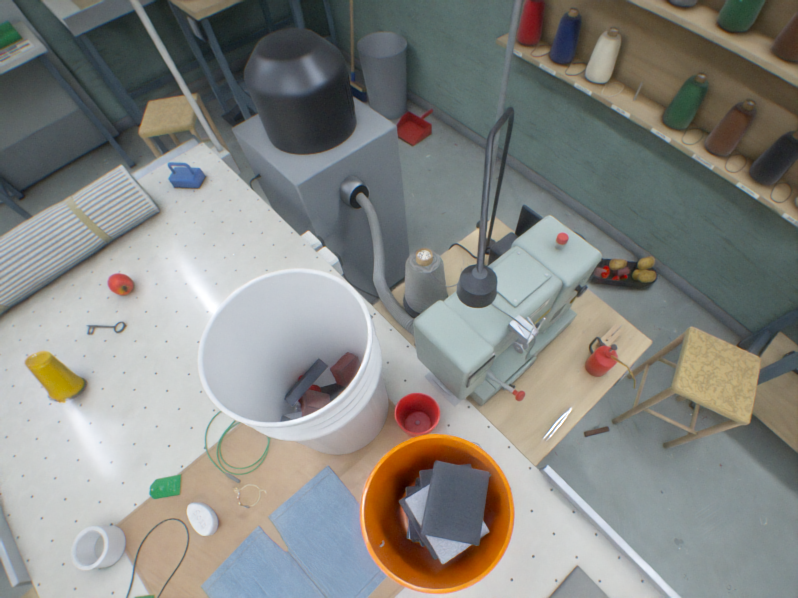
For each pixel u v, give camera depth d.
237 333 0.638
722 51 1.173
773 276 1.562
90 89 2.221
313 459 0.864
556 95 1.764
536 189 2.247
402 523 0.811
